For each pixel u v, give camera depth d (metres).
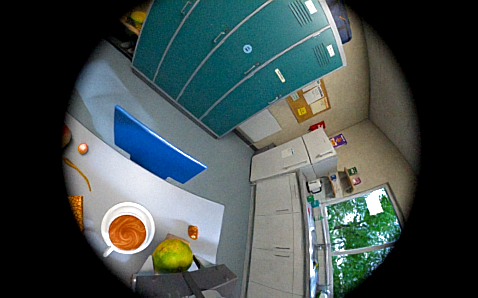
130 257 0.127
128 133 0.259
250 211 1.565
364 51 0.609
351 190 1.047
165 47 0.632
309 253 0.665
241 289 0.772
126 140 0.280
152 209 0.240
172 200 0.302
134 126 0.244
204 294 0.058
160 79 0.886
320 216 1.127
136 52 0.606
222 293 0.077
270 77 0.847
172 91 1.007
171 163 0.375
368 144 1.138
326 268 0.687
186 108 1.192
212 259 0.292
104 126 0.516
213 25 0.527
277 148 1.821
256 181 1.803
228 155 1.715
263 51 0.676
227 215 1.240
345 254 0.692
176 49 0.662
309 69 0.714
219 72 0.855
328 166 1.263
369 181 0.926
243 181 1.752
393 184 0.644
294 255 0.758
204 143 1.424
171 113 1.151
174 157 0.349
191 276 0.079
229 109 1.170
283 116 1.683
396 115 0.617
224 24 0.523
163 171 0.419
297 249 0.784
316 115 1.546
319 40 0.503
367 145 1.146
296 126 1.793
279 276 0.677
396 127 0.672
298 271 0.619
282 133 1.966
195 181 1.115
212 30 0.559
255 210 1.452
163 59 0.720
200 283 0.074
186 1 0.352
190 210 0.335
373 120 1.148
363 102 1.115
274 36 0.566
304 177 1.443
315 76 0.746
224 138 1.794
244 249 1.160
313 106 1.426
